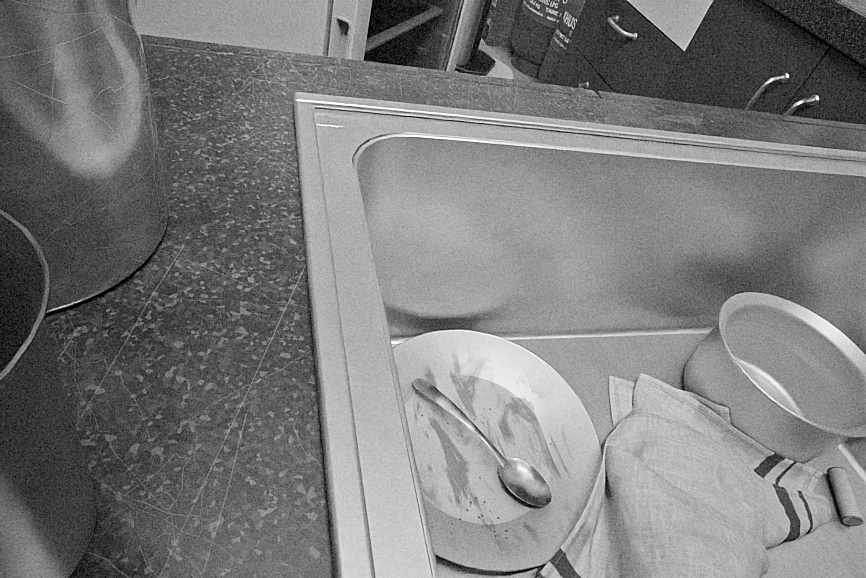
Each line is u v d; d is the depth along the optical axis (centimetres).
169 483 17.6
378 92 38.8
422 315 47.9
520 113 41.6
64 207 18.4
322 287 23.8
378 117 35.8
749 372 56.1
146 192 21.8
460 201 40.0
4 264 11.6
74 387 19.1
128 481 17.4
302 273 25.2
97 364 19.9
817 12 108.6
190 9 89.3
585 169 40.5
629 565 36.0
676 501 38.1
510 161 38.5
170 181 27.6
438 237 42.0
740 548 36.4
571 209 43.0
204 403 19.8
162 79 33.9
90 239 19.9
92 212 19.3
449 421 44.3
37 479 11.6
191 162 28.9
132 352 20.5
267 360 21.6
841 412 49.3
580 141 39.9
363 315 23.9
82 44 16.3
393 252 42.0
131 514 16.7
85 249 19.9
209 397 20.0
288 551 17.0
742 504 41.4
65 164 17.6
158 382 19.9
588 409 48.4
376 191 37.0
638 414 46.3
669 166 42.1
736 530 37.8
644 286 52.0
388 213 39.1
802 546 43.7
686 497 39.1
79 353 20.0
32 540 12.5
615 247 47.2
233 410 19.8
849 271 52.0
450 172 38.0
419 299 46.3
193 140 30.3
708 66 137.0
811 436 43.7
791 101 115.8
